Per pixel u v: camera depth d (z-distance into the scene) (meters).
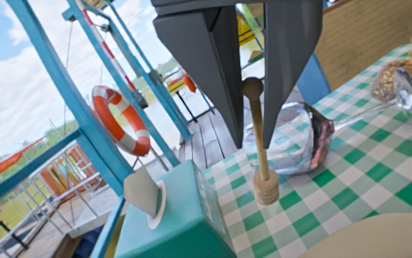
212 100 0.106
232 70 0.110
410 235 0.125
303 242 0.197
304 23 0.070
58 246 2.276
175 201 0.255
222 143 2.645
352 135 0.292
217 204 0.313
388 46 1.234
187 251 0.208
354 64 1.258
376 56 1.249
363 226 0.149
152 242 0.205
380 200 0.177
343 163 0.258
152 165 3.329
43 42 1.022
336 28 1.198
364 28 1.200
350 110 0.347
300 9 0.067
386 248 0.130
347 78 1.279
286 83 0.091
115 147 1.239
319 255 0.155
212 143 2.815
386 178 0.193
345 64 1.256
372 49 1.236
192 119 4.367
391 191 0.176
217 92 0.102
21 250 2.886
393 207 0.162
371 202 0.183
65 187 4.605
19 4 0.956
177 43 0.088
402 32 1.213
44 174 4.187
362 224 0.151
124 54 3.198
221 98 0.104
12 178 0.595
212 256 0.212
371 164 0.224
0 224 2.722
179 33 0.084
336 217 0.198
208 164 2.356
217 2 0.072
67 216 3.339
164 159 3.274
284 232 0.224
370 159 0.231
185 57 0.092
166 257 0.207
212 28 0.084
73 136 1.074
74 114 1.130
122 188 1.236
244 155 0.433
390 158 0.209
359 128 0.293
